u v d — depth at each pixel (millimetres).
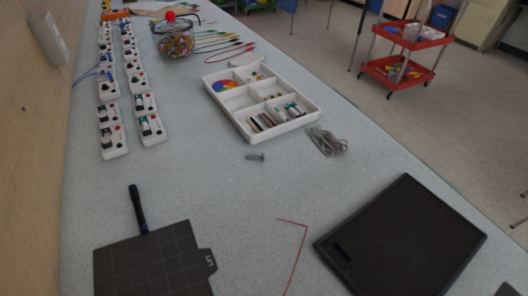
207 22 1045
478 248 341
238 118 572
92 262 344
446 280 313
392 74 1885
